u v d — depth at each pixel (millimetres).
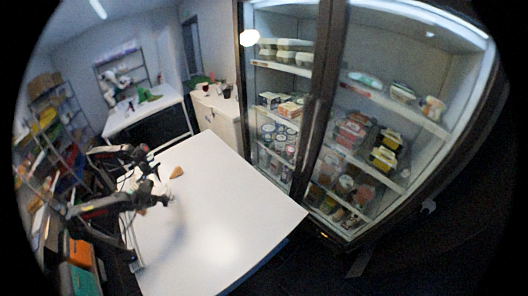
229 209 801
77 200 1020
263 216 774
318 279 1006
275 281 1020
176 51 3099
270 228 723
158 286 434
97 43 1511
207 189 895
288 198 859
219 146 1204
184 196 845
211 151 1158
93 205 295
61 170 826
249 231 709
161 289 427
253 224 739
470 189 243
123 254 406
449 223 293
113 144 2421
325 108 578
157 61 2890
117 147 533
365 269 748
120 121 1486
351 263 1075
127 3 1150
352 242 814
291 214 782
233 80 2256
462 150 216
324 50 450
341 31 367
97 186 1572
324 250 1212
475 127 162
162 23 2395
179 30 2808
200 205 808
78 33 960
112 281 708
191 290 458
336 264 1092
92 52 1525
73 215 217
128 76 2525
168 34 1279
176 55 3164
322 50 455
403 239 586
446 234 278
